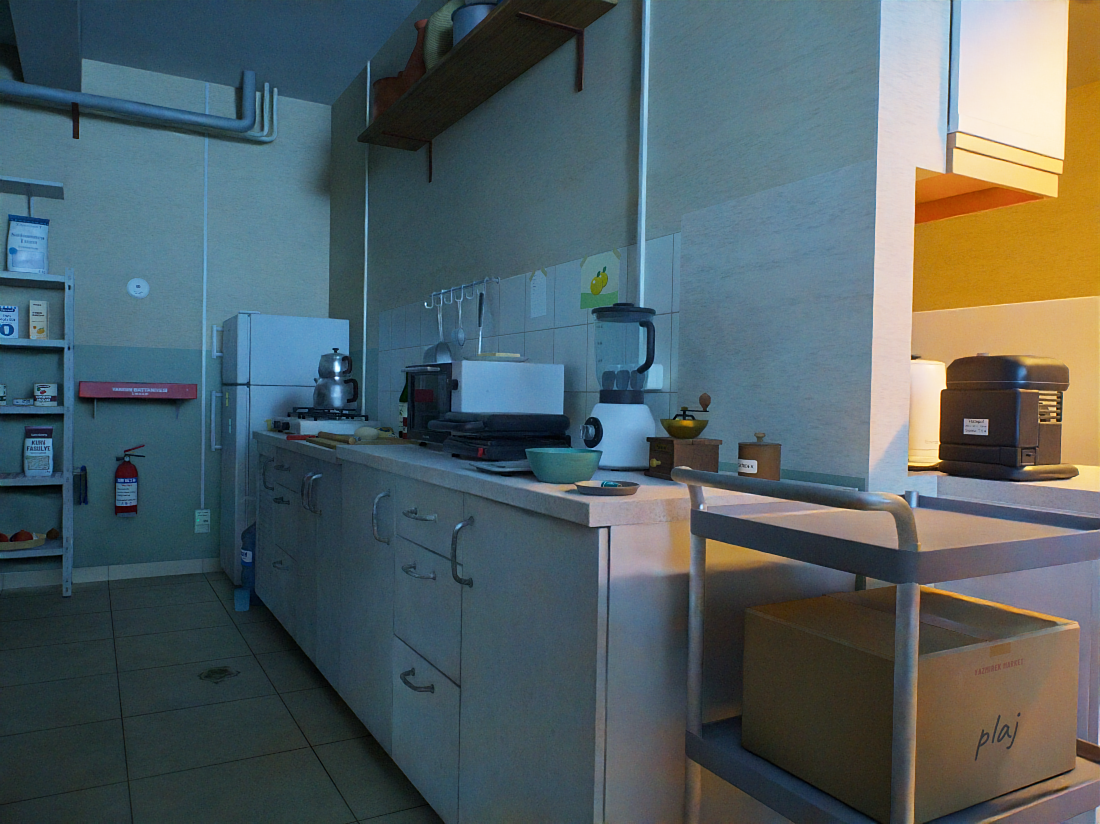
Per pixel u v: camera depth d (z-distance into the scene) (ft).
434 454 7.362
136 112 13.909
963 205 6.475
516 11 7.666
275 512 11.421
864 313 5.096
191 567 15.388
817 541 3.465
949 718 3.515
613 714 4.251
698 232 6.492
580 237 8.054
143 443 14.952
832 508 4.734
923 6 5.194
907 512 3.079
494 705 5.248
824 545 3.431
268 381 14.115
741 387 6.051
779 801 3.643
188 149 15.193
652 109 7.036
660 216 6.926
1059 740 3.931
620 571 4.250
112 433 14.704
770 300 5.800
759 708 4.077
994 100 5.468
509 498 4.937
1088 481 5.146
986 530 4.119
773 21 5.795
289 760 7.630
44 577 14.240
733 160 6.145
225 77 15.075
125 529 14.845
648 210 7.076
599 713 4.217
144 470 14.971
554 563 4.588
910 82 5.152
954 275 16.850
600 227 7.740
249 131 15.705
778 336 5.730
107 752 7.726
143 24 12.957
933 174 5.372
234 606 13.082
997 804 3.651
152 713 8.681
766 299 5.834
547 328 8.621
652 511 4.340
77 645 10.938
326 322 14.573
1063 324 7.241
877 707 3.469
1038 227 15.364
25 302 14.013
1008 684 3.718
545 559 4.678
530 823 4.812
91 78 14.405
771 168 5.801
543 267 8.697
